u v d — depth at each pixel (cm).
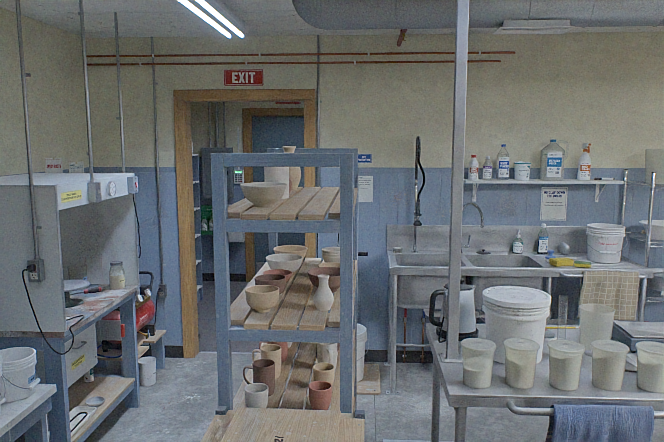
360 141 426.6
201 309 589.4
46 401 264.9
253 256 705.8
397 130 423.9
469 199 428.1
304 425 154.5
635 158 416.9
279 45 420.1
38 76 367.5
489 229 428.2
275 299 184.7
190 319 452.6
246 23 375.5
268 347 220.5
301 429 152.4
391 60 417.0
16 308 274.2
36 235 266.6
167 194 440.9
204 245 702.9
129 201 356.9
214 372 429.5
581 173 408.2
